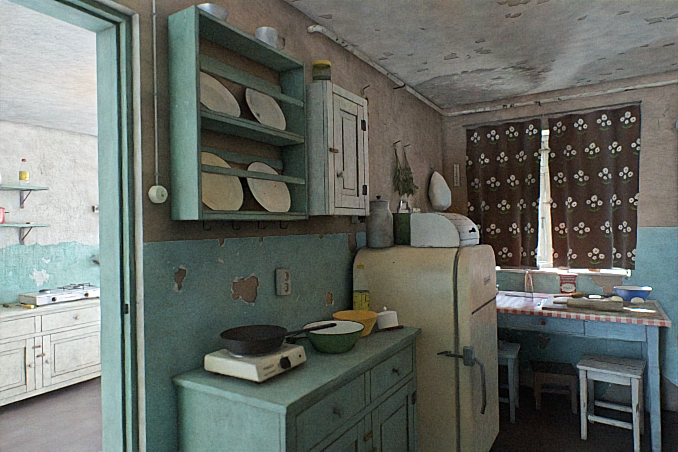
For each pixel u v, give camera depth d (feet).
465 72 9.441
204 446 4.374
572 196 10.368
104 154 4.532
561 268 10.901
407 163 9.897
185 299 4.727
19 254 11.701
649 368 7.882
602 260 10.088
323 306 7.015
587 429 8.826
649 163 9.824
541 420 9.268
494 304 7.713
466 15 6.871
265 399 3.884
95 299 11.890
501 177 11.353
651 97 9.796
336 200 6.047
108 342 4.509
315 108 5.991
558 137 10.705
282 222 6.188
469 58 8.645
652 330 7.856
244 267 5.504
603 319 8.136
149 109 4.408
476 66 9.108
